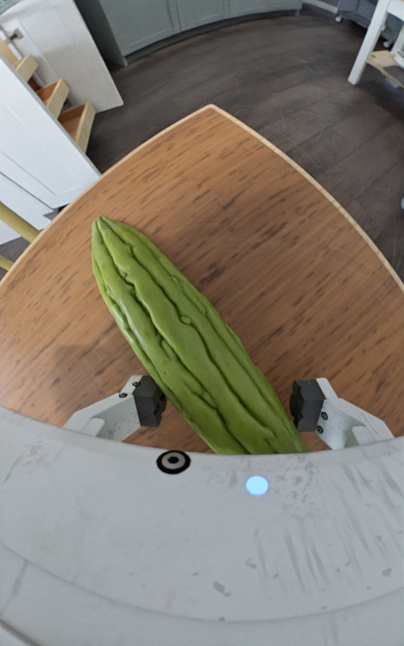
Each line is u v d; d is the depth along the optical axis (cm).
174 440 10.8
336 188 84.8
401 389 9.7
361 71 77.7
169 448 10.8
